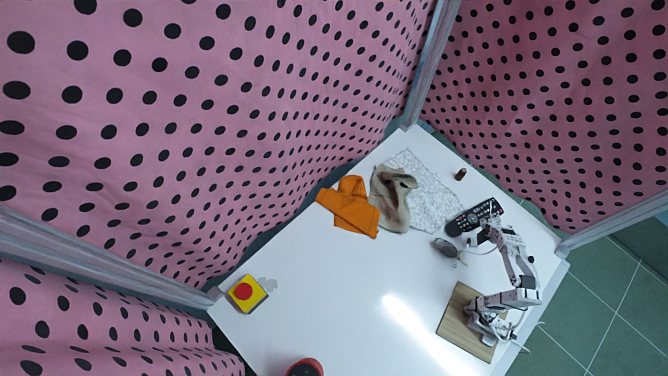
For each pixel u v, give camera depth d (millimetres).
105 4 248
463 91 858
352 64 621
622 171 646
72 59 250
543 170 806
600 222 735
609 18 494
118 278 419
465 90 851
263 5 361
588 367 1469
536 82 661
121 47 282
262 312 764
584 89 607
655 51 475
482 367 722
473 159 976
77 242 345
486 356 726
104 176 346
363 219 871
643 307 1614
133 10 269
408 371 715
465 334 749
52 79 244
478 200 932
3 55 208
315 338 742
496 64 724
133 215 430
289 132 604
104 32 261
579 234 795
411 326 763
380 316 772
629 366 1472
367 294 796
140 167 380
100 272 383
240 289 712
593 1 490
